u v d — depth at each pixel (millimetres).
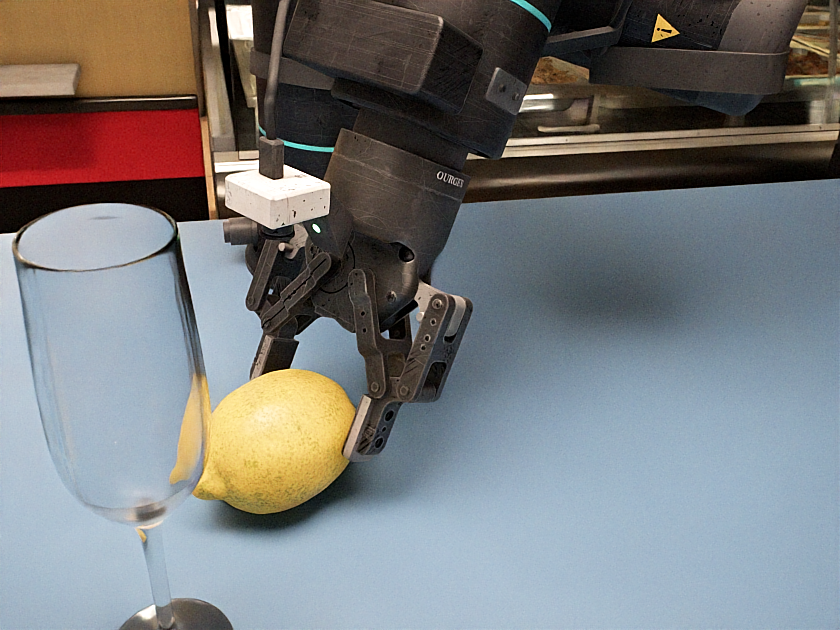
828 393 585
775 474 510
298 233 487
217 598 414
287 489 432
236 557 437
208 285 676
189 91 1959
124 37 1863
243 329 623
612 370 597
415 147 420
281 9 381
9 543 438
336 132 607
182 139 2008
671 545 457
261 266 492
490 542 453
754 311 677
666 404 566
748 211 849
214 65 1788
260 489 428
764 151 1693
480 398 563
